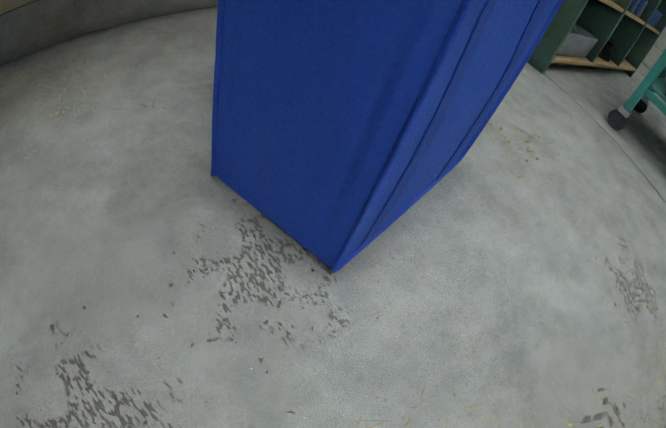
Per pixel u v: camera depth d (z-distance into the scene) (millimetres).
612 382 438
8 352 323
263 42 302
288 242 489
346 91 273
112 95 597
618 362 460
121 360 363
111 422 318
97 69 638
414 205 561
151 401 345
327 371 404
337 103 289
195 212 490
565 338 473
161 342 386
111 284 410
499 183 629
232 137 436
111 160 513
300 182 397
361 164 314
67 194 466
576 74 1091
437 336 449
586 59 1064
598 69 1243
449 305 477
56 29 651
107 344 369
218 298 430
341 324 439
